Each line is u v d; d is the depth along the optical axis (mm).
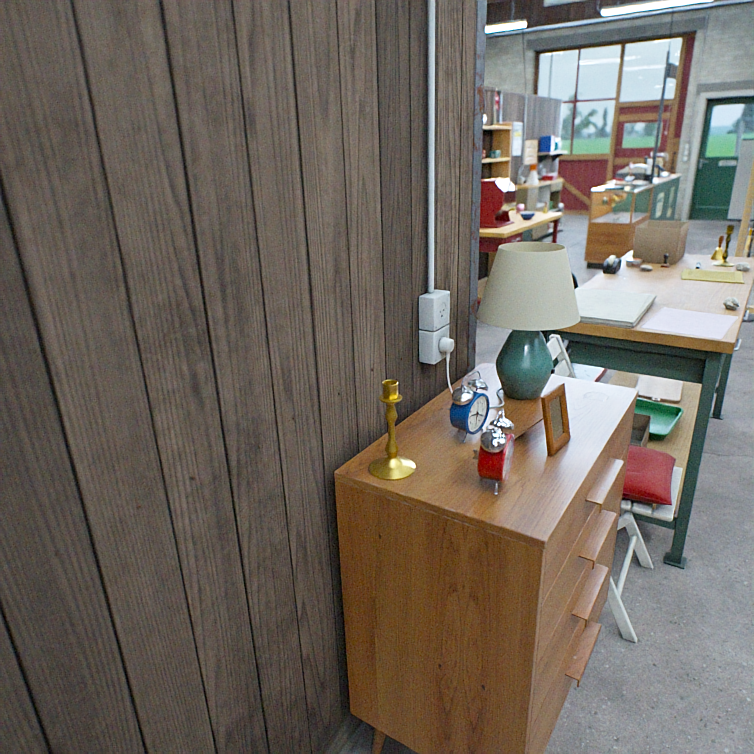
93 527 787
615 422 1362
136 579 863
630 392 1519
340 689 1454
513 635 1074
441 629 1175
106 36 687
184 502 916
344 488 1198
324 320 1128
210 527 974
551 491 1103
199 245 850
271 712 1215
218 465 963
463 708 1215
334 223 1100
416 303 1419
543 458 1218
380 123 1166
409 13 1184
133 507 836
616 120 11108
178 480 898
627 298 2235
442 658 1201
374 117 1146
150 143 758
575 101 11429
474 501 1081
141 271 781
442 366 1605
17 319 660
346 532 1239
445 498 1093
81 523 773
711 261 2954
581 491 1157
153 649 915
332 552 1302
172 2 747
